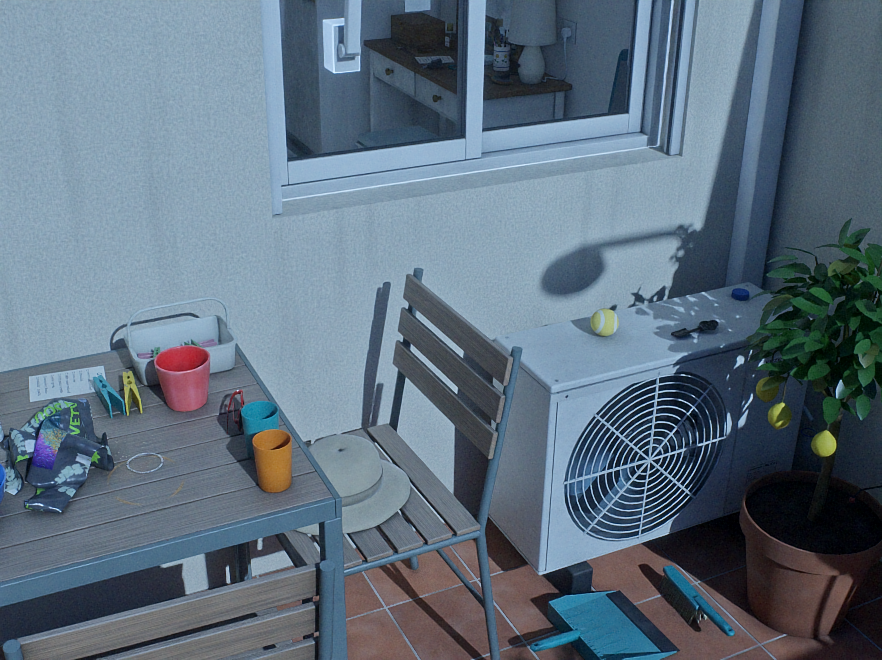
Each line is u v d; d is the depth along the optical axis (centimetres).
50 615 256.1
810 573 246.2
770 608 258.9
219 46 218.2
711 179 289.8
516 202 265.5
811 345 219.9
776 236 299.4
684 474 299.5
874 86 258.1
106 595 260.7
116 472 190.3
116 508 180.9
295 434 202.3
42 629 256.8
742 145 289.6
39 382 217.8
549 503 256.3
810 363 227.2
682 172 284.4
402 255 257.5
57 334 228.3
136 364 216.8
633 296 294.9
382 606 268.2
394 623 262.8
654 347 258.5
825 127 275.0
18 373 221.2
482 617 265.1
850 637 259.5
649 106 285.8
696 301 281.5
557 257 278.0
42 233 218.1
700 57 271.5
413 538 218.5
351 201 249.4
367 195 253.1
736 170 292.3
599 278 287.0
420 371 239.6
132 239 227.0
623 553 287.7
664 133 287.1
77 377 219.8
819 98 275.0
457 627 261.9
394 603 269.3
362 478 222.8
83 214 220.2
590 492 270.7
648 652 254.2
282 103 240.7
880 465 279.6
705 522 300.0
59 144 212.4
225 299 242.1
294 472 191.1
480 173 268.1
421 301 237.7
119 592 262.0
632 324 269.2
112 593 261.2
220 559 271.1
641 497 292.7
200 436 201.1
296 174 249.2
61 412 189.3
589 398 247.7
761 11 273.9
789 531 252.9
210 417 207.1
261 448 186.9
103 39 207.8
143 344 226.2
